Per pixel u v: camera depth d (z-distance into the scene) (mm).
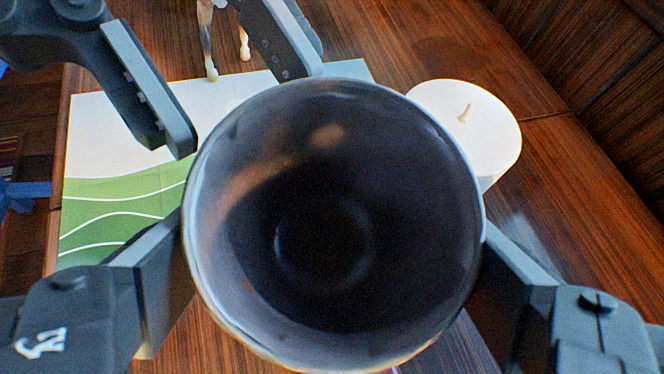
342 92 99
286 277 133
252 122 97
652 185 333
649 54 314
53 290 56
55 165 284
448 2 464
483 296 81
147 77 91
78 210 266
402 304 102
